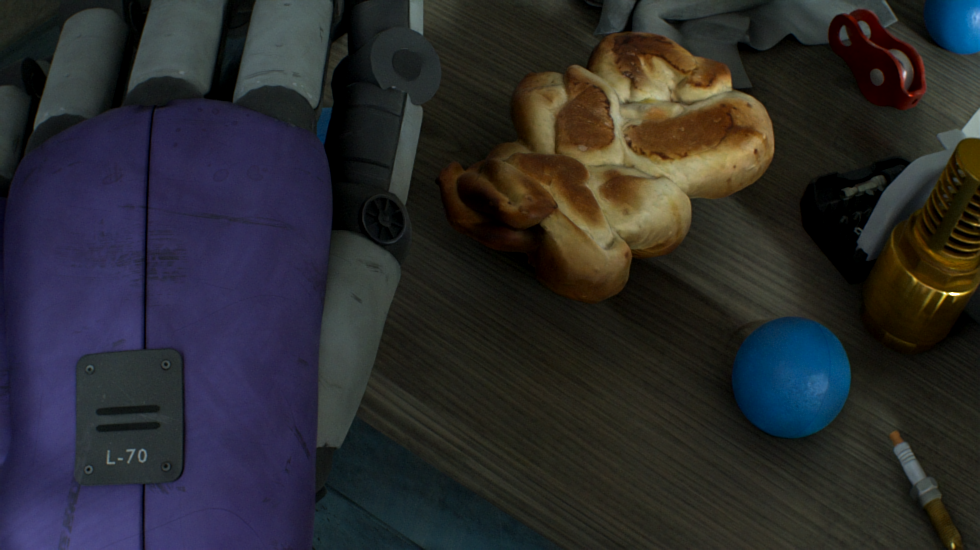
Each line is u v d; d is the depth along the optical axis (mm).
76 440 385
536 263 697
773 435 700
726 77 803
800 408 673
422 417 687
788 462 703
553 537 686
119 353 392
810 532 674
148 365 391
